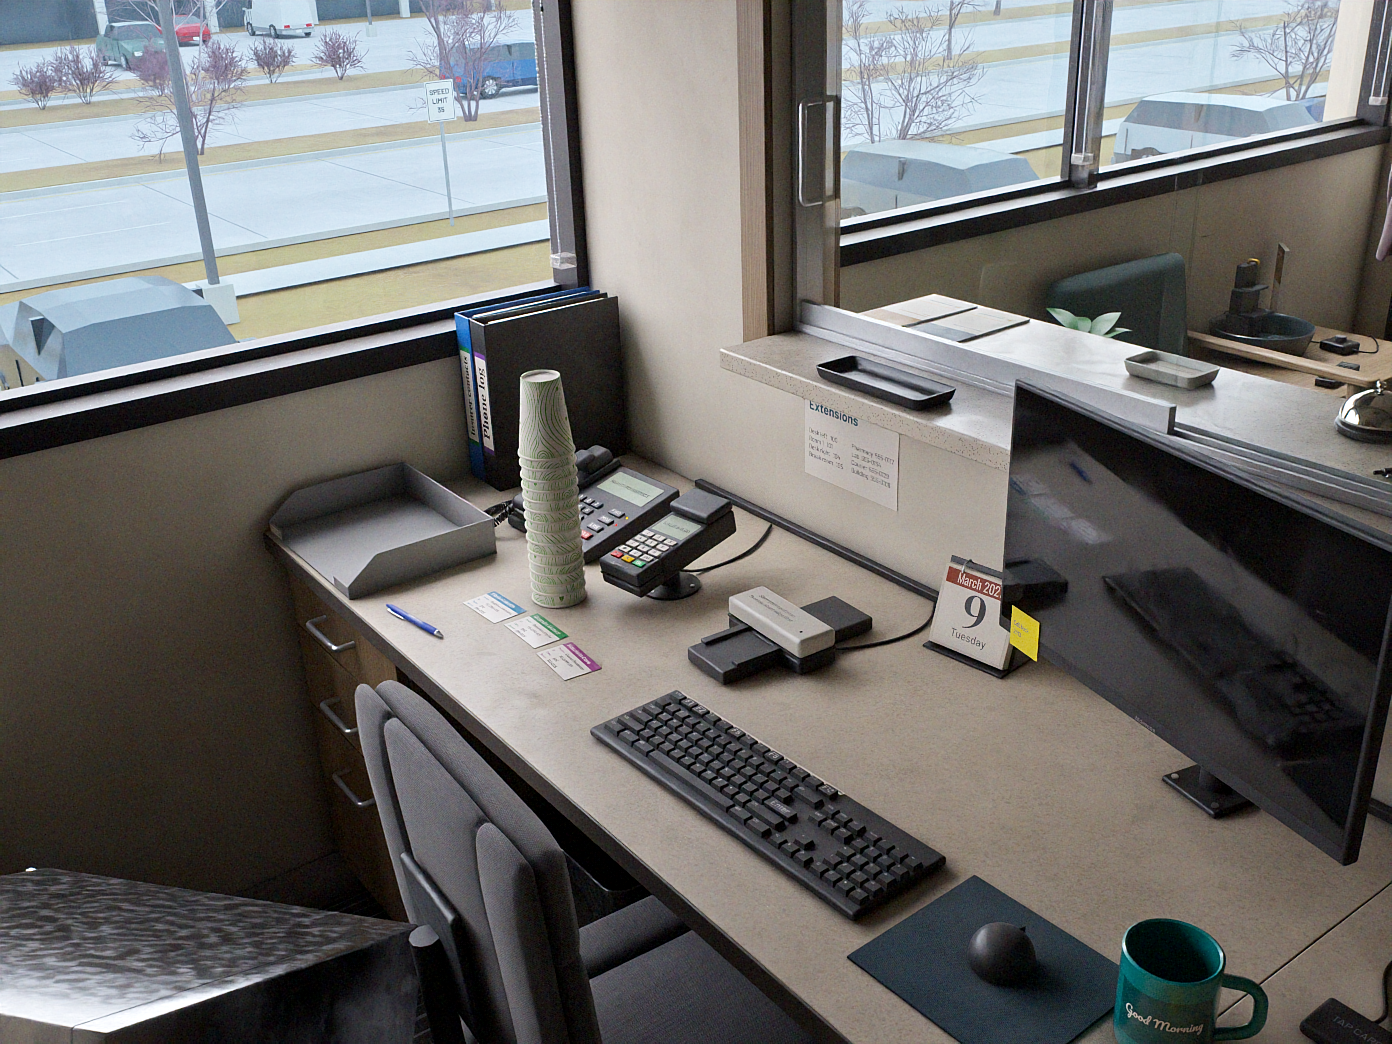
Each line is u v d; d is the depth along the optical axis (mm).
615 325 2379
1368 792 1168
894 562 1986
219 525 2183
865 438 1962
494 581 2027
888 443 1925
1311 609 1170
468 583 2024
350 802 2337
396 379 2289
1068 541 1460
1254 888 1344
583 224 2417
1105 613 1427
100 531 2072
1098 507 1403
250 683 2304
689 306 2228
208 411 2102
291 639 2324
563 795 1530
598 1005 1633
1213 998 1112
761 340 2035
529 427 1839
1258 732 1258
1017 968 1225
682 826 1468
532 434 1840
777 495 2174
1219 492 1242
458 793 1250
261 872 2434
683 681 1744
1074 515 1442
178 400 2069
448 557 2065
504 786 1277
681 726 1619
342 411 2248
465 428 2399
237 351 2176
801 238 2023
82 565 2072
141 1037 1070
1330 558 1140
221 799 2340
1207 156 3549
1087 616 1456
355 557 2111
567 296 2370
